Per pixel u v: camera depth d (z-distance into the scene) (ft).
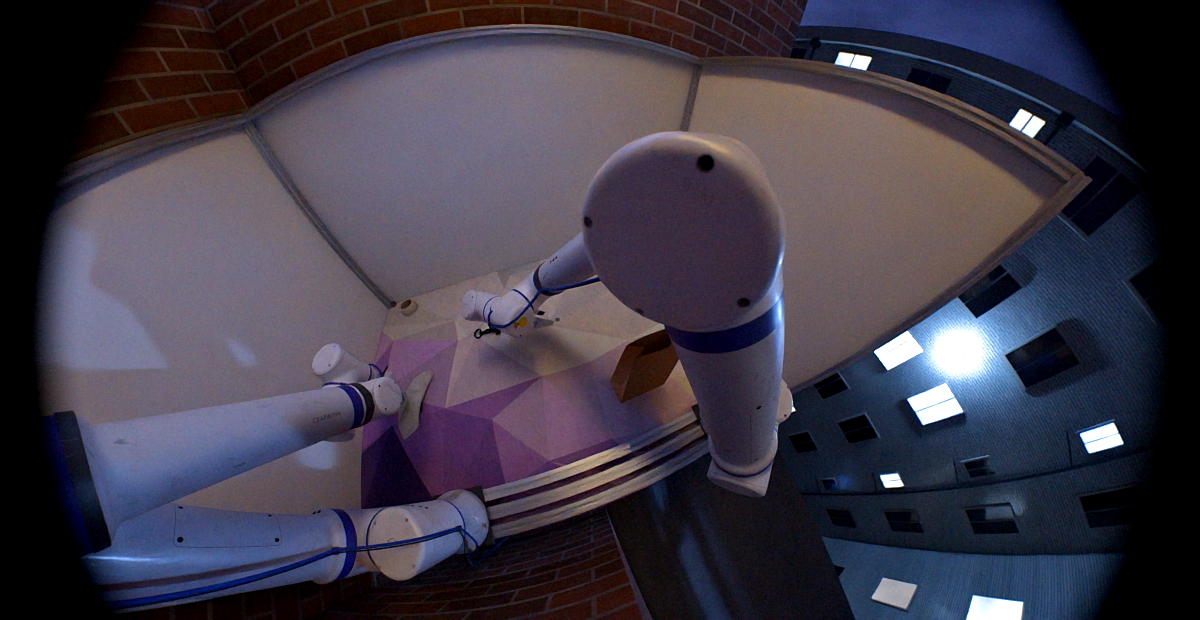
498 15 0.982
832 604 1.840
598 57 1.567
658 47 1.515
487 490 1.751
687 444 2.275
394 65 0.875
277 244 1.000
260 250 0.806
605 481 1.916
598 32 1.271
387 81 0.961
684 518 3.520
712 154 0.218
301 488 0.854
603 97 2.026
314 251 1.539
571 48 1.411
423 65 1.022
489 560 1.917
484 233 3.103
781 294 0.462
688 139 0.223
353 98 0.886
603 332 3.123
